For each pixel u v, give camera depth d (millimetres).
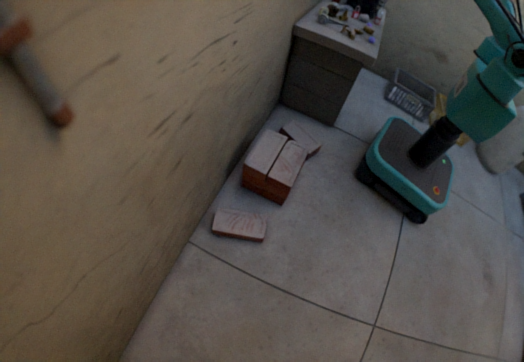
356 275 1090
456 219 1317
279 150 1117
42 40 170
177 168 675
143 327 852
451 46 1374
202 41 481
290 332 931
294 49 1191
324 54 1137
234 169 1298
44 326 304
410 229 1245
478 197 1442
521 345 861
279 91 1437
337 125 1553
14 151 193
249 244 1113
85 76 257
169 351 820
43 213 269
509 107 556
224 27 528
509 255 1219
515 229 1345
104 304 530
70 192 317
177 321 894
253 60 816
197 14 410
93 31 230
